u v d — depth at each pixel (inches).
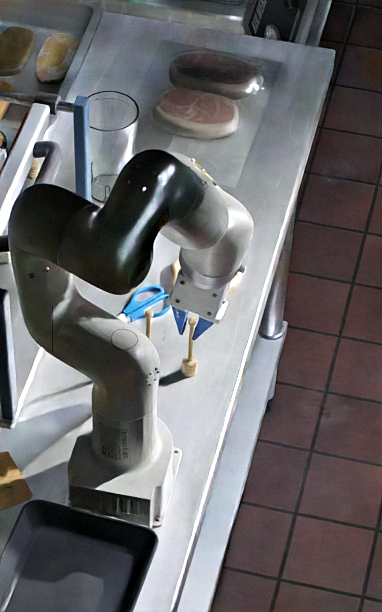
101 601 80.61
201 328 85.51
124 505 81.69
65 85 99.89
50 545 82.60
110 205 69.63
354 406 133.32
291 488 128.41
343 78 157.45
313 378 135.09
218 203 73.93
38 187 71.44
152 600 80.83
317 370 135.61
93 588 81.07
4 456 85.37
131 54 105.52
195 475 85.40
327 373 135.41
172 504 84.29
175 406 88.15
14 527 81.31
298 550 124.92
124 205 69.29
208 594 111.50
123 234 69.26
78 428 87.27
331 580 123.30
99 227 69.61
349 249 143.87
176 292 82.60
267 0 114.85
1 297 78.94
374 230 145.26
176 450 86.12
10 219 71.88
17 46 104.63
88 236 69.71
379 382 134.82
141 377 76.43
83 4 104.60
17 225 71.45
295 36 120.12
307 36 127.20
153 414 79.78
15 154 84.86
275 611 121.68
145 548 81.85
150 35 106.65
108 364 76.30
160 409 88.03
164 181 69.23
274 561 124.33
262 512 127.04
